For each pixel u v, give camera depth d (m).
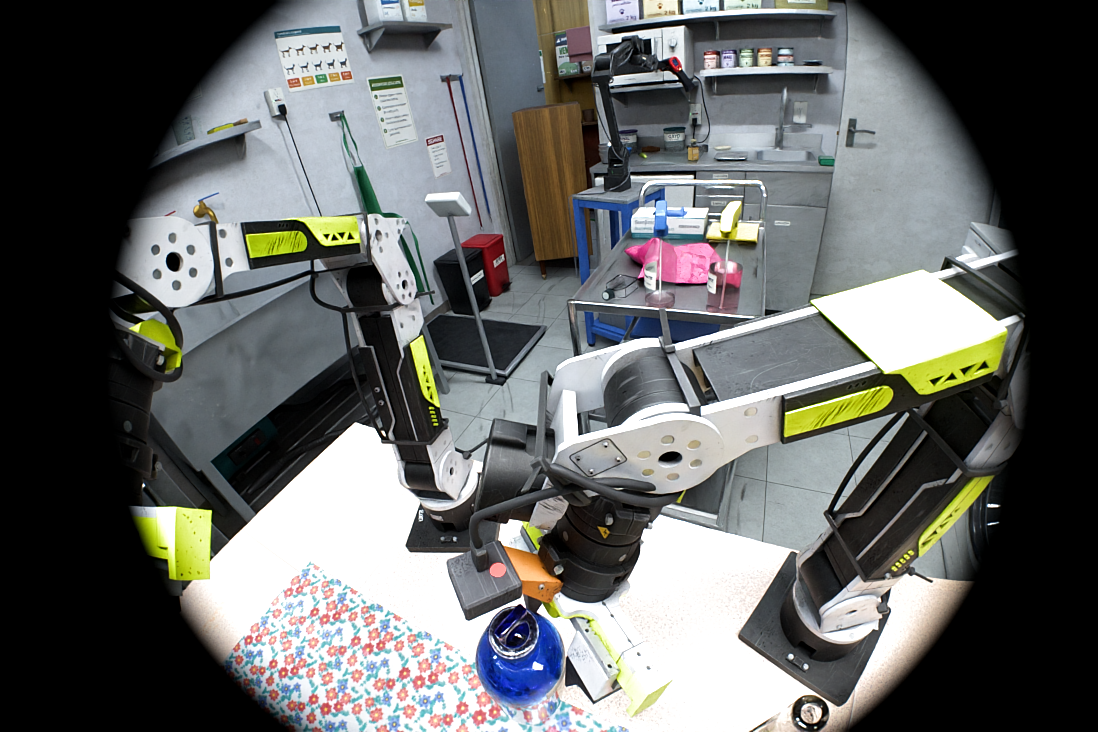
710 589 0.504
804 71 1.830
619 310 0.933
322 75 1.791
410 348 0.457
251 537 0.639
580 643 0.256
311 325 1.369
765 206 1.272
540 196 2.793
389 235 0.413
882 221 2.149
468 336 2.516
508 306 2.929
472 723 0.405
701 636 0.459
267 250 0.270
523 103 3.266
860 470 1.444
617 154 1.785
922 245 2.121
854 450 1.524
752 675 0.413
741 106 2.218
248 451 1.497
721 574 0.518
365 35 1.950
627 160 1.797
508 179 3.256
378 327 0.447
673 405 0.187
